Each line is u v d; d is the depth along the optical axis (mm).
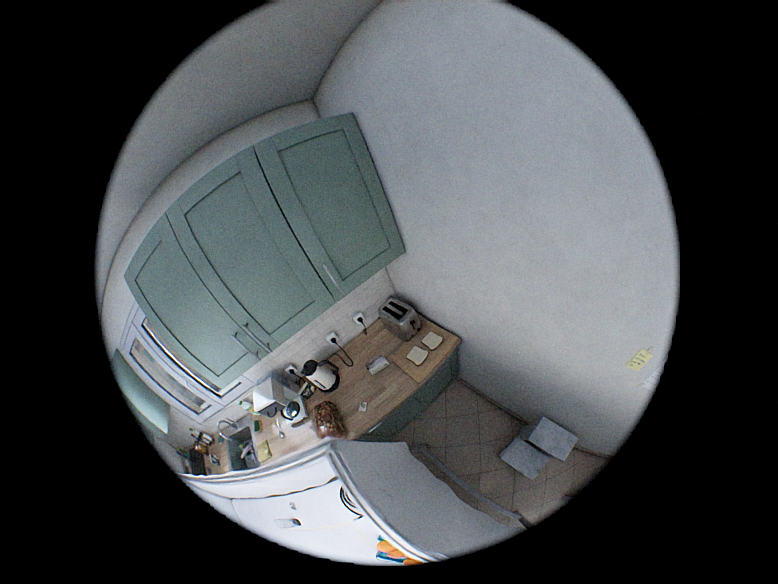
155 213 258
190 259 317
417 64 224
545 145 182
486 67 140
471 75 178
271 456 484
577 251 234
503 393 863
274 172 436
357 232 701
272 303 559
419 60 210
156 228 188
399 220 770
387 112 416
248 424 686
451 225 551
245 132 475
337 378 955
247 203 419
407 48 189
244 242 448
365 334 1216
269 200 458
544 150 191
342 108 527
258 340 501
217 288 405
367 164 625
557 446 274
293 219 529
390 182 652
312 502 260
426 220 634
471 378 1174
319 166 528
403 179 587
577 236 221
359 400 809
